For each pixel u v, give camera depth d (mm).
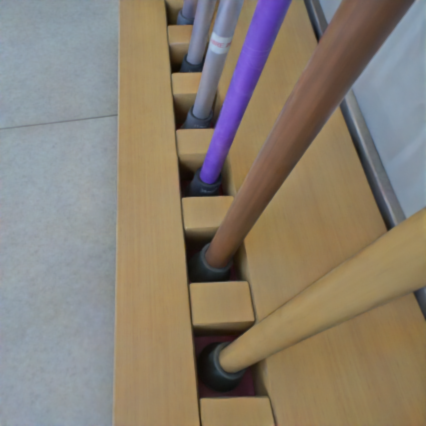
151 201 371
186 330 311
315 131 190
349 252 347
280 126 196
